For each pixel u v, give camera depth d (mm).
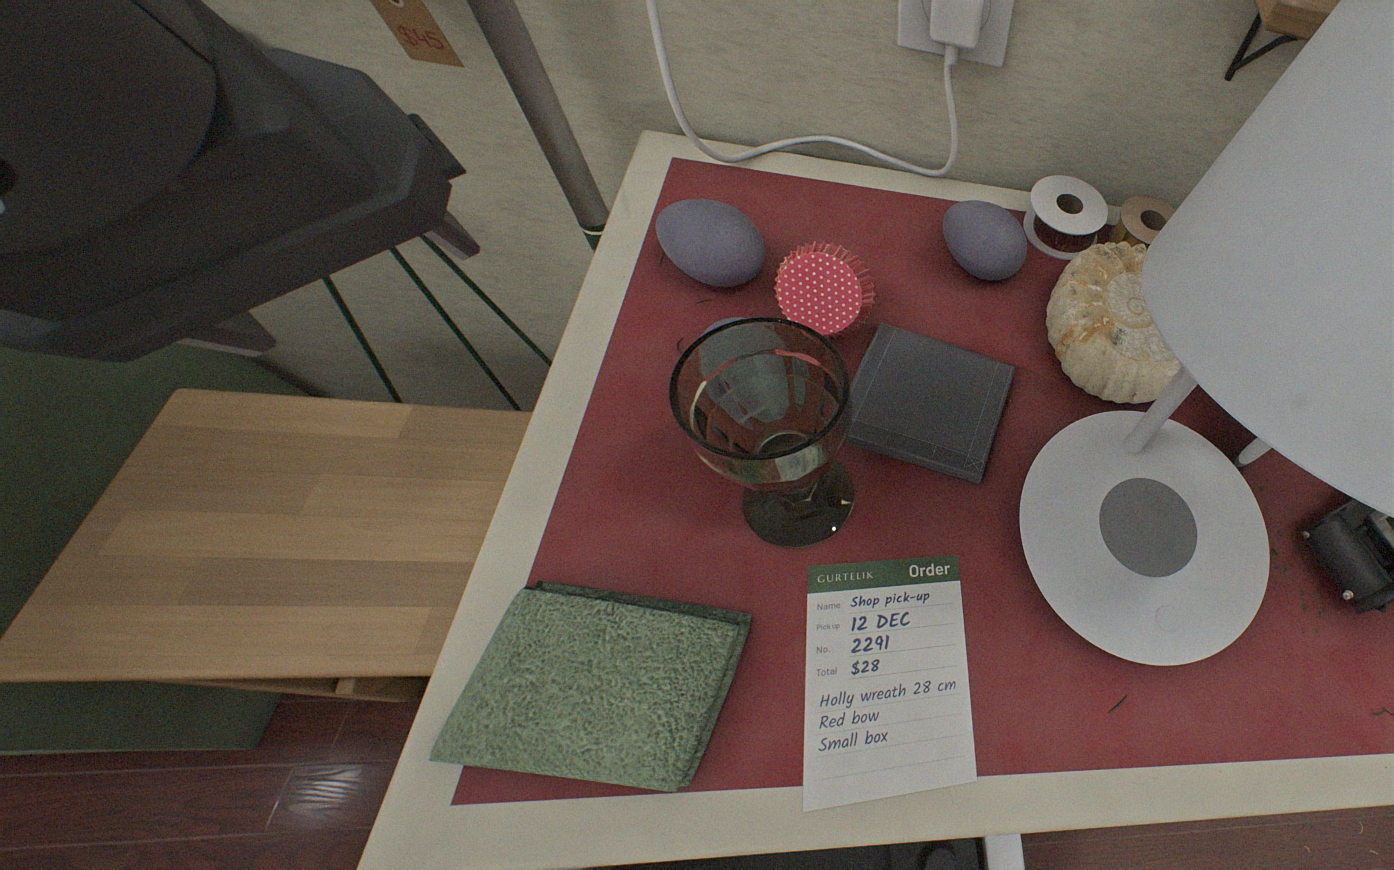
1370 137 142
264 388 796
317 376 849
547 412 387
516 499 360
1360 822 1107
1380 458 150
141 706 689
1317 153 153
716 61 482
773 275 472
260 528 554
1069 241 541
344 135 190
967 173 586
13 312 156
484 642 326
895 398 432
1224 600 416
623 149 549
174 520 542
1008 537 420
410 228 208
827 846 322
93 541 523
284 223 180
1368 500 154
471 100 503
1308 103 159
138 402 667
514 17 394
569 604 324
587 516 365
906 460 423
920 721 356
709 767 324
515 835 294
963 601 393
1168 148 569
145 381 671
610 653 316
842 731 345
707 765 324
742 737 333
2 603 575
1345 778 399
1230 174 183
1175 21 468
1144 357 457
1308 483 500
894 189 541
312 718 845
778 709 343
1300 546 469
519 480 365
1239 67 489
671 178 491
